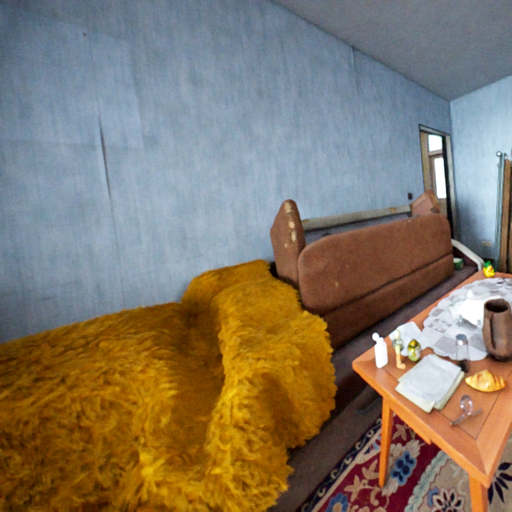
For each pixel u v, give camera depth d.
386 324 1.399
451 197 3.824
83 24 1.011
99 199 1.023
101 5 1.052
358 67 2.263
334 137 2.007
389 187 2.540
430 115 3.301
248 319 0.908
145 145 1.138
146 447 0.617
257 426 0.682
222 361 0.828
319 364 0.898
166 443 0.633
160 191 1.171
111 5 1.075
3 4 0.872
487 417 0.633
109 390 0.642
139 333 0.772
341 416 1.003
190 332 1.010
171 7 1.234
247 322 0.903
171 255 1.191
